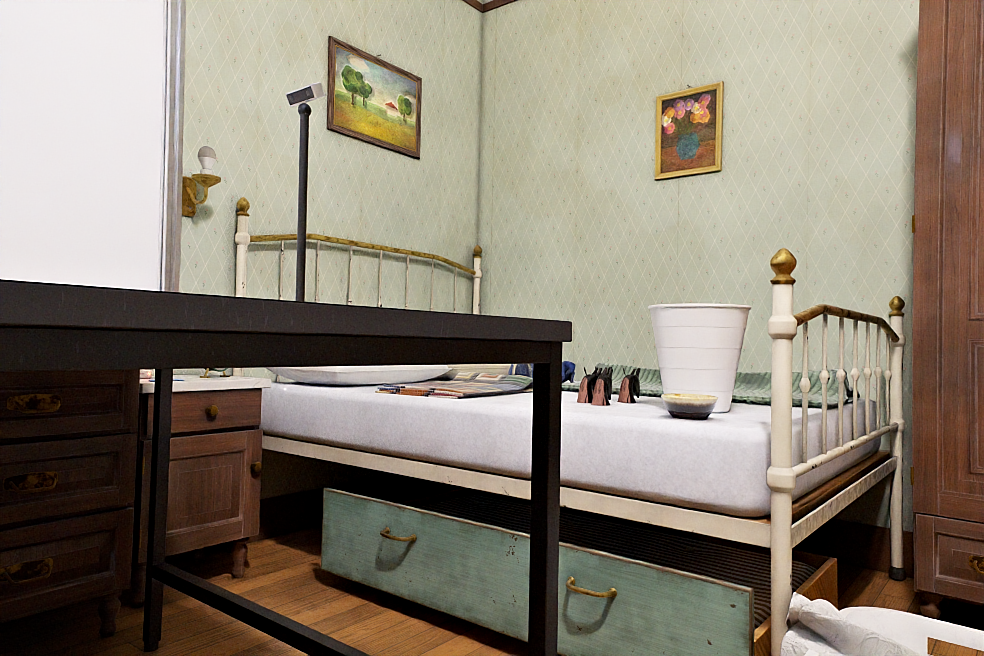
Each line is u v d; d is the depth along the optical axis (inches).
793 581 70.68
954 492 75.20
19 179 61.53
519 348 36.86
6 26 60.97
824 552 103.55
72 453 67.69
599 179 129.68
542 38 139.04
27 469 64.99
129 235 68.54
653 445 60.67
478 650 69.91
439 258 134.96
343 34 119.17
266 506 107.10
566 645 64.11
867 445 87.57
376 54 125.11
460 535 72.58
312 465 114.06
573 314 132.23
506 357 35.97
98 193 66.40
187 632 73.25
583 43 132.96
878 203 100.80
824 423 64.19
